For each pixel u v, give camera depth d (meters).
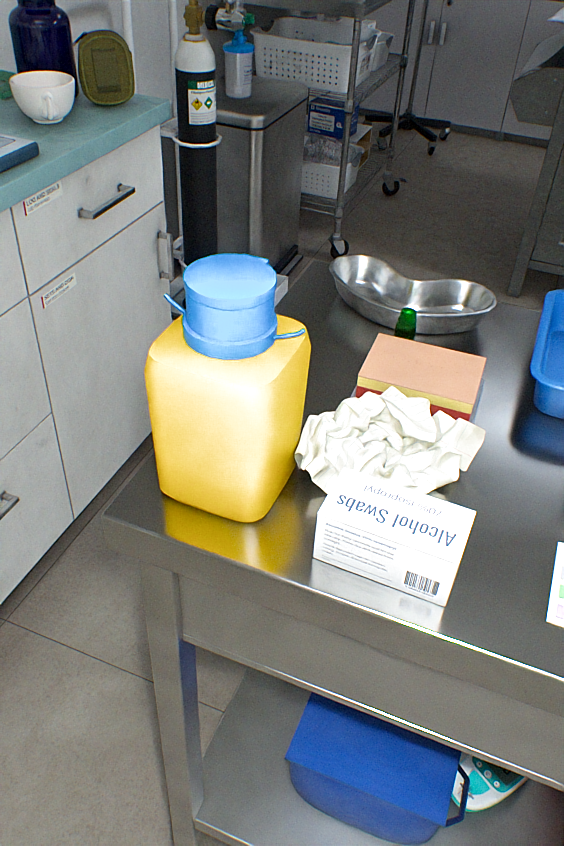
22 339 1.226
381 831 0.935
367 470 0.594
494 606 0.530
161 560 0.586
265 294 0.486
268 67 2.496
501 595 0.538
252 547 0.562
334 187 2.657
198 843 1.036
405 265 2.774
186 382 0.505
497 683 0.514
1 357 1.188
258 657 0.674
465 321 0.797
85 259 1.332
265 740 1.059
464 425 0.651
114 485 1.794
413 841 0.938
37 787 1.233
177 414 0.527
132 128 1.312
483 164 3.665
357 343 0.791
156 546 0.577
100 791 1.232
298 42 2.401
